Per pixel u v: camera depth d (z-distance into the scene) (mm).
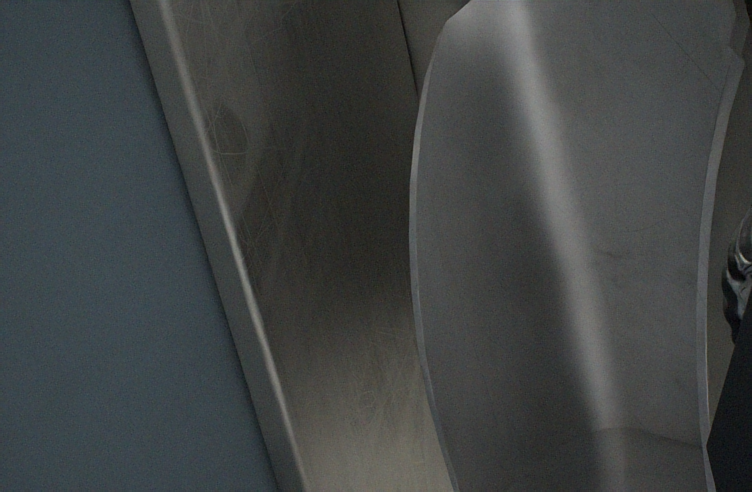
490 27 488
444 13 515
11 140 454
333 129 516
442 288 501
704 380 425
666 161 479
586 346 541
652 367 530
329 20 504
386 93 530
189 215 509
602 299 529
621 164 492
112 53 473
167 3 457
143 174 491
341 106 516
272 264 509
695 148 469
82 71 467
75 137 470
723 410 124
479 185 504
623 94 477
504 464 537
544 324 533
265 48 487
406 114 540
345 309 539
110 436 505
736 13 422
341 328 539
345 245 532
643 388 538
